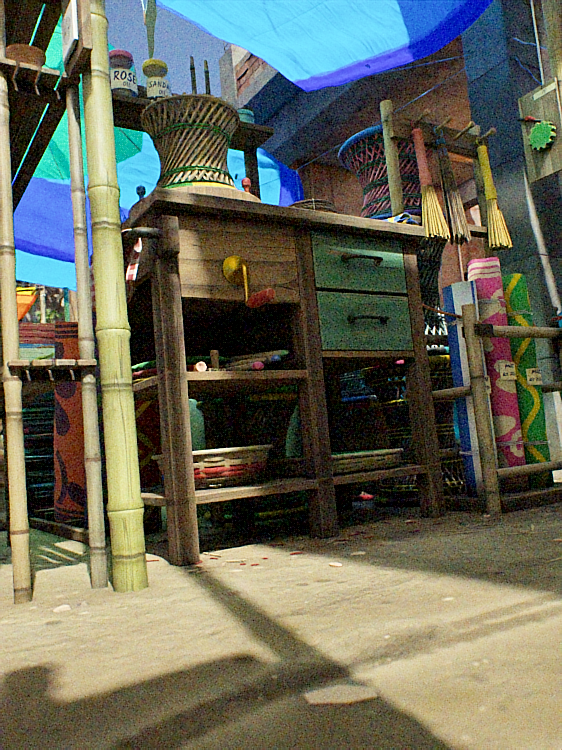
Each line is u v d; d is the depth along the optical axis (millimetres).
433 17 2236
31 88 1262
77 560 1527
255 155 2102
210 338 1924
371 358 1699
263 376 1488
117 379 1155
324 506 1527
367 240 1725
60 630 896
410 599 892
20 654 798
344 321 1642
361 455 1659
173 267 1406
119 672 697
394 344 1723
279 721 537
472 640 696
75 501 2204
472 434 1787
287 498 2070
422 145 1949
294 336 1600
